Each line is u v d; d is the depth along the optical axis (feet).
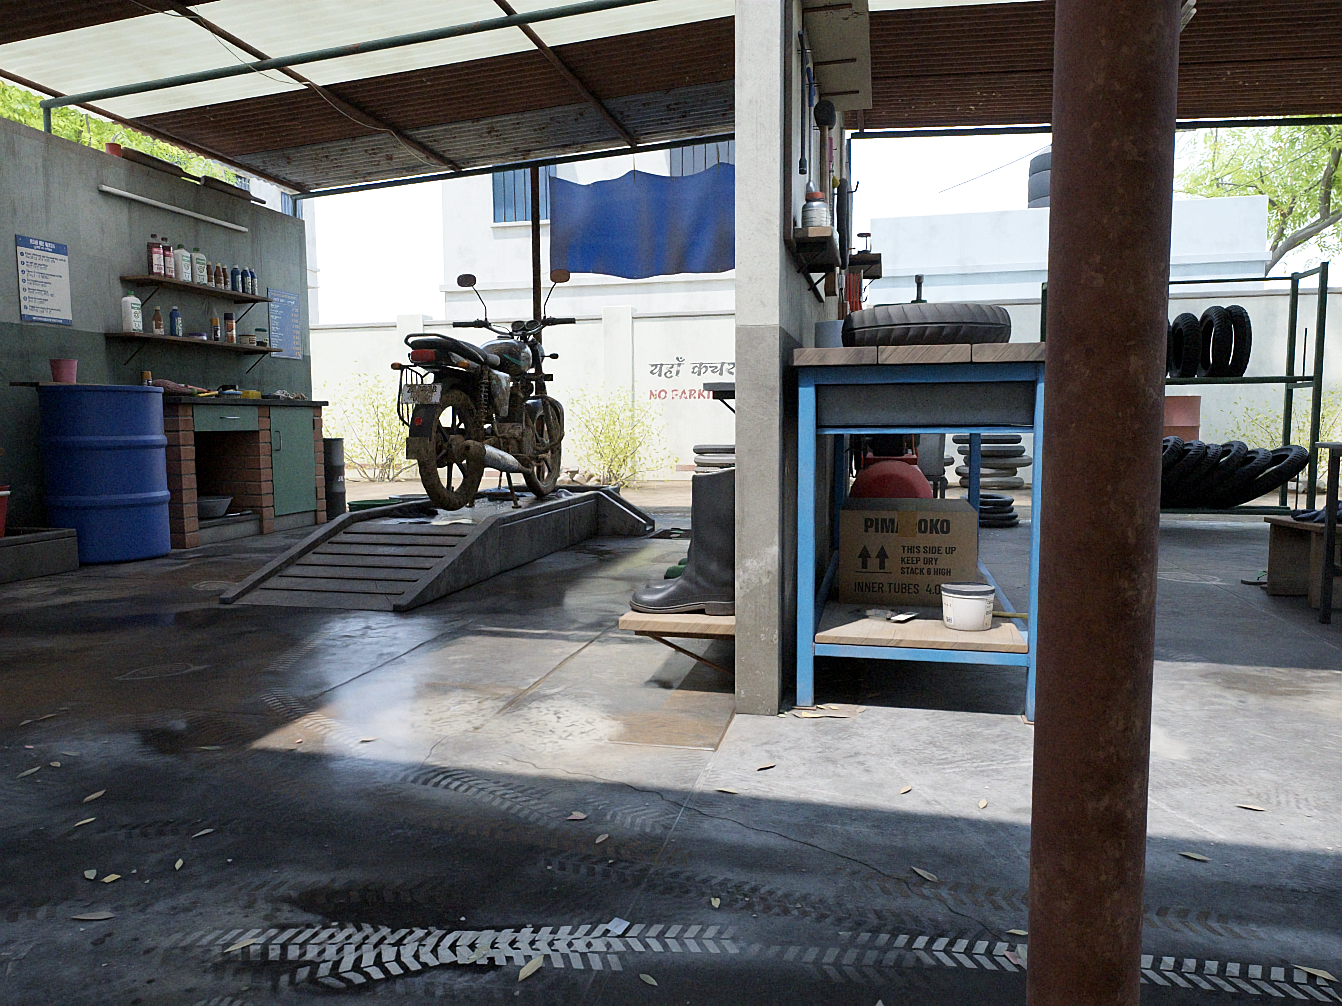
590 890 4.475
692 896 4.411
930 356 6.729
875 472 12.843
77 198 16.330
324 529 13.684
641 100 18.128
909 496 12.674
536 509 15.152
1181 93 17.631
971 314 6.931
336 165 20.953
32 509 15.553
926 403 6.995
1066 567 1.647
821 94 9.507
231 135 18.713
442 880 4.584
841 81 9.167
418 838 5.049
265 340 20.620
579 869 4.685
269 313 21.426
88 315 16.589
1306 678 7.979
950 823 5.182
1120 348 1.570
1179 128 18.724
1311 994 3.613
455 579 12.318
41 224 15.643
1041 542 1.720
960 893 4.418
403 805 5.486
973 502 11.877
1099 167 1.560
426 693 7.748
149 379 17.570
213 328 19.176
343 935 4.091
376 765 6.129
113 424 14.917
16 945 4.041
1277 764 6.018
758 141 6.721
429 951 3.962
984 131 19.557
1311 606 10.848
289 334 22.154
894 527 8.240
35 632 10.151
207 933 4.124
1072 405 1.620
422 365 14.279
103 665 8.735
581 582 13.017
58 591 12.639
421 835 5.085
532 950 3.971
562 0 13.824
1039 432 6.658
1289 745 6.363
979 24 14.996
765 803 5.472
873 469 12.894
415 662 8.752
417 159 20.939
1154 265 1.565
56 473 14.842
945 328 6.910
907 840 4.978
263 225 21.202
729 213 20.403
